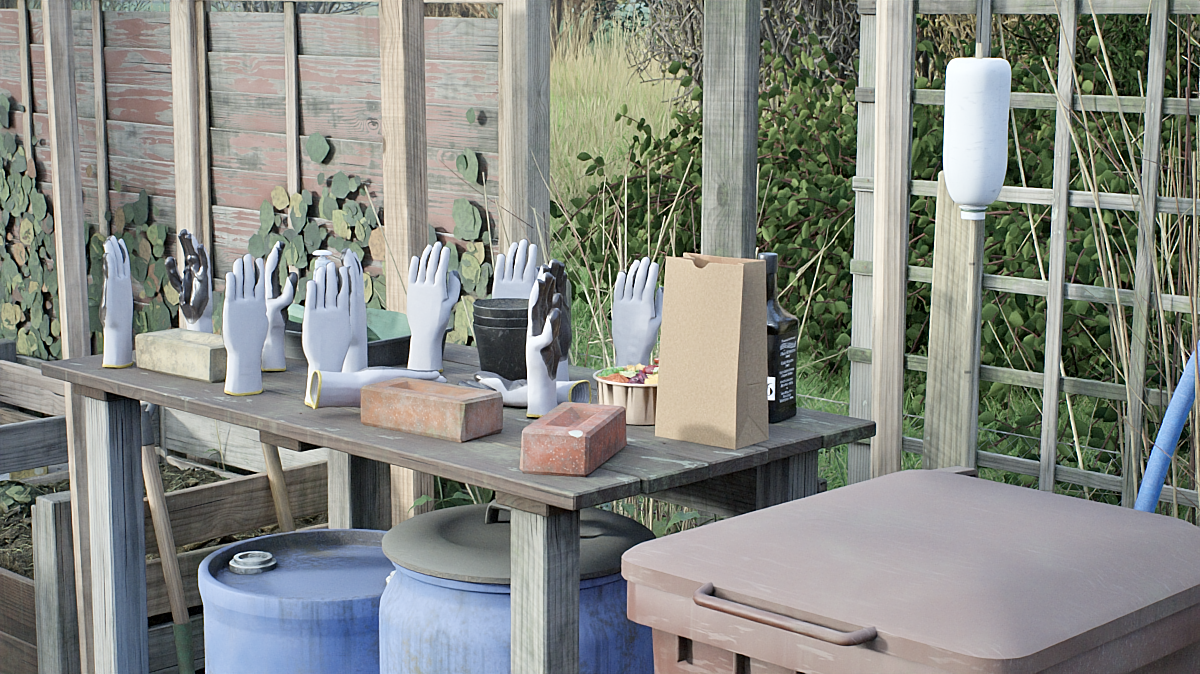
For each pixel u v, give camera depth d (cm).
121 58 578.0
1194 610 247.3
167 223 572.1
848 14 1871.0
